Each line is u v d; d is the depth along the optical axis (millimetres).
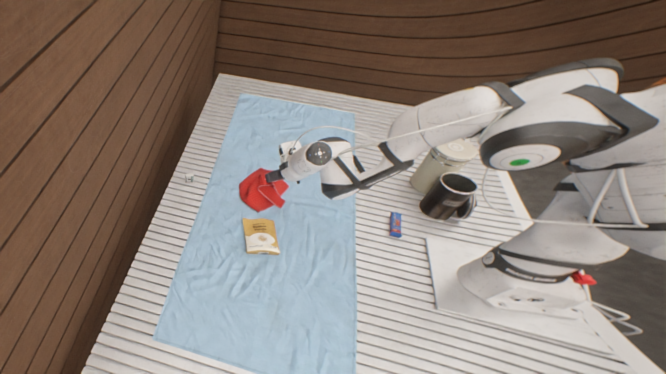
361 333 1072
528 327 1088
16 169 630
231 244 1271
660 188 827
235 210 1373
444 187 1274
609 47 2442
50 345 929
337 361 1018
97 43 831
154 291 1149
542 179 2564
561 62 2481
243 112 1780
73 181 857
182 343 1044
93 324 1245
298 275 1195
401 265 1226
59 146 759
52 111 705
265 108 1804
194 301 1128
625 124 744
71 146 811
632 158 793
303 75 2806
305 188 1452
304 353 1031
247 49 2768
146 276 1184
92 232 1047
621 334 1112
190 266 1210
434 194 1316
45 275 819
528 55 2458
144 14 1093
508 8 2318
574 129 739
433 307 1128
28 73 606
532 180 2561
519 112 782
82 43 763
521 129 759
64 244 881
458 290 1156
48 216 775
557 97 769
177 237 1292
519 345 1075
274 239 1270
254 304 1125
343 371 1001
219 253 1245
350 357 1026
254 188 1392
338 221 1345
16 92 586
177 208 1380
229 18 2637
